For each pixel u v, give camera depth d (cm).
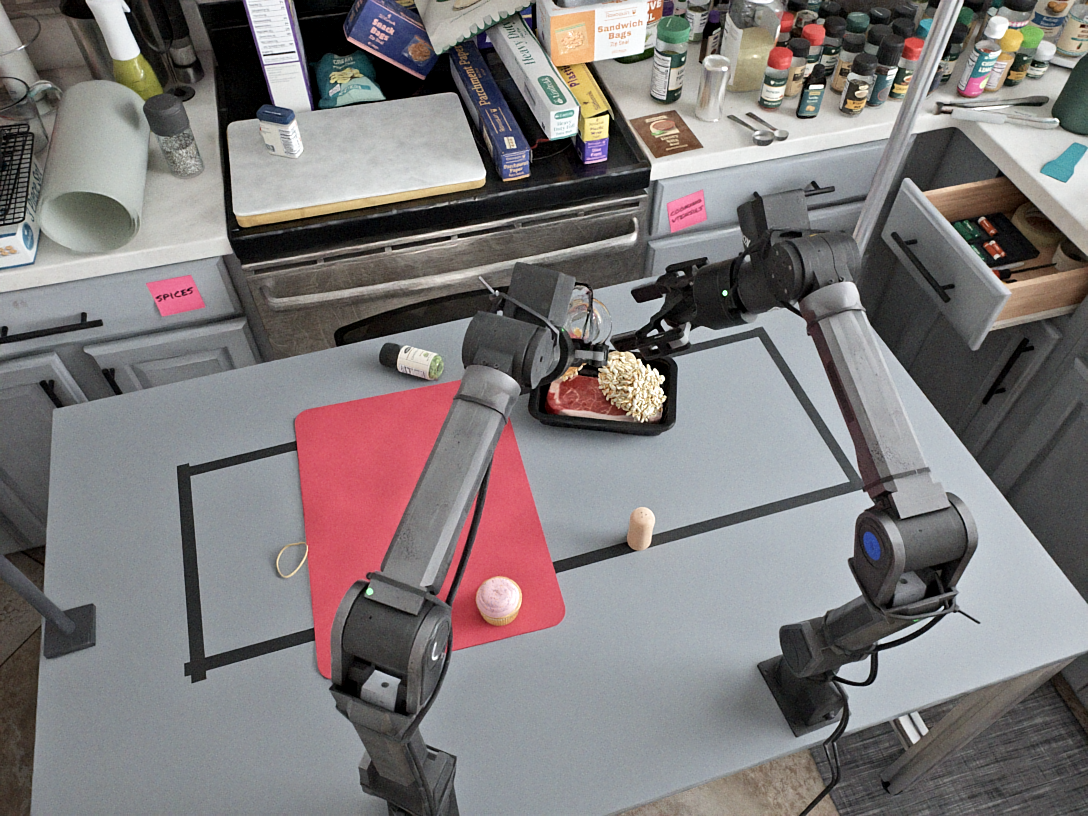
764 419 136.0
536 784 101.7
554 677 109.8
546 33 152.6
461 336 147.1
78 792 101.3
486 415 75.1
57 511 125.1
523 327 77.7
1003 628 114.2
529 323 78.9
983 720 137.0
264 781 102.0
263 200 145.6
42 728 105.9
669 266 103.7
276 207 144.5
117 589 117.4
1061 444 163.0
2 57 158.5
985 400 175.6
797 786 176.1
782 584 118.0
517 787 101.5
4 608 200.2
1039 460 170.3
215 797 100.9
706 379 141.1
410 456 131.0
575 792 101.2
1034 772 177.8
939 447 132.6
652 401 131.7
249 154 153.7
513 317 83.4
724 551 121.2
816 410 137.1
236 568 119.4
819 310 80.2
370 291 151.1
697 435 134.0
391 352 143.6
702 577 118.7
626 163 156.5
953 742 146.7
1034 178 153.9
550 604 115.8
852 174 174.4
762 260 86.6
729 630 113.8
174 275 148.2
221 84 171.9
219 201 149.3
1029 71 172.5
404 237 152.1
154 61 166.7
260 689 108.8
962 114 164.0
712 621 114.6
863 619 83.9
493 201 151.5
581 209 158.0
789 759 179.3
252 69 175.7
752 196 171.4
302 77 158.2
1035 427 168.5
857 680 109.7
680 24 157.8
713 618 114.9
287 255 149.0
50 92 168.3
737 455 131.6
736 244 180.9
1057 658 111.7
